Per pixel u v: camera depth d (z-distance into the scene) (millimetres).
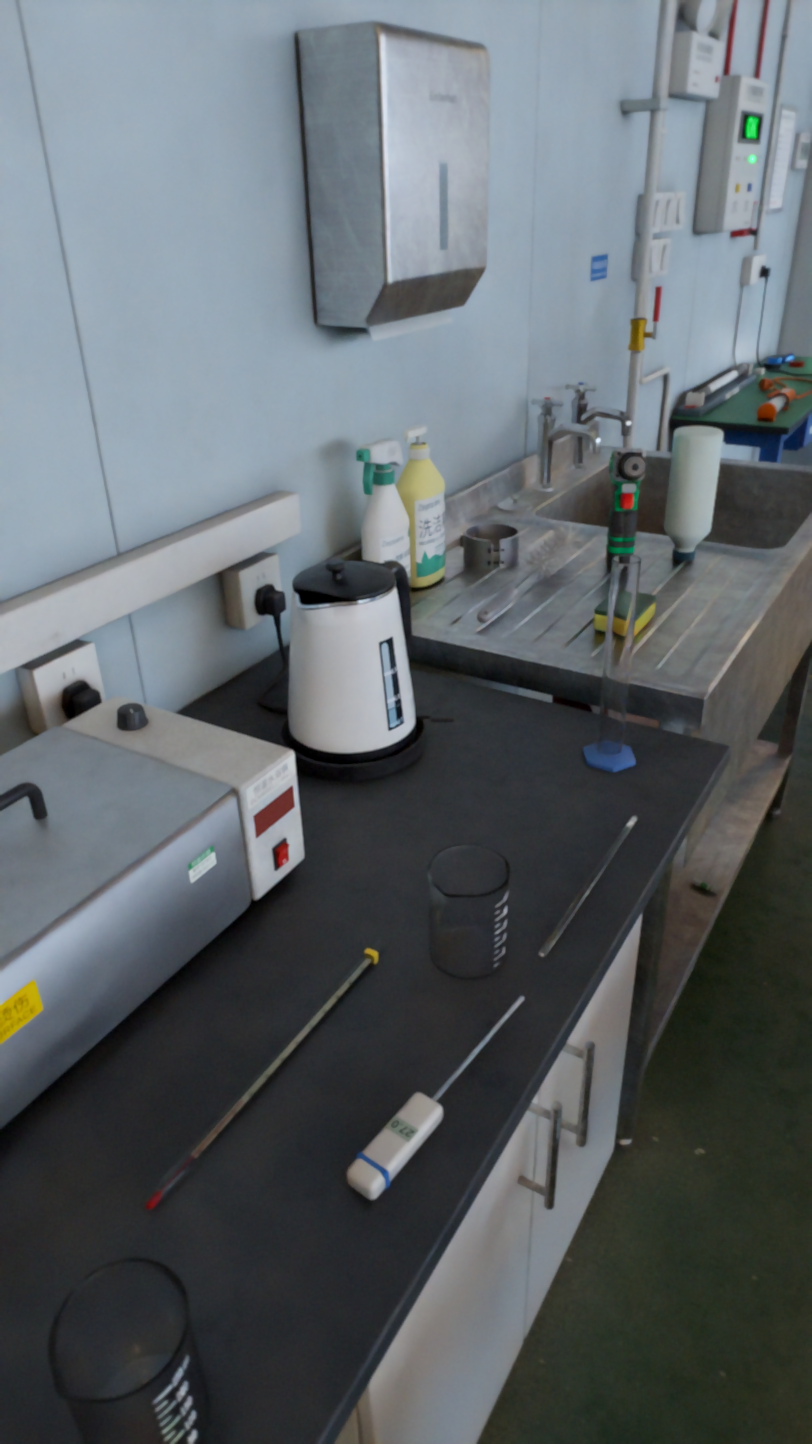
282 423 1324
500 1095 716
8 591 1006
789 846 2372
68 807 814
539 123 1750
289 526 1334
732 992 1950
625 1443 1256
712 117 2492
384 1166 649
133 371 1080
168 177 1058
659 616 1420
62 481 1032
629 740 1169
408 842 999
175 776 853
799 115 3321
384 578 1066
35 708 1047
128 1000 773
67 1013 716
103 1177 666
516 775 1107
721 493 2196
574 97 1844
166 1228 631
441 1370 988
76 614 1046
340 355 1401
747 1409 1287
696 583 1530
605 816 1030
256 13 1111
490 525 1670
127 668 1180
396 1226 628
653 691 1211
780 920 2136
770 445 2745
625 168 2135
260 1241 622
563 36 1751
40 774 863
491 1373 1188
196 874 811
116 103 980
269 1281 599
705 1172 1597
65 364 1001
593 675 1247
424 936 872
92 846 763
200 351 1161
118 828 784
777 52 2922
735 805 2188
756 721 1626
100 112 966
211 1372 553
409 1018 786
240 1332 572
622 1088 1572
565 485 2038
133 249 1040
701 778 1090
